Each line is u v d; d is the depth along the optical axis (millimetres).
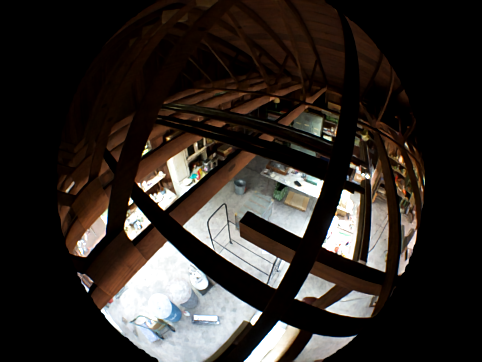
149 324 1794
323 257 699
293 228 3887
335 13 704
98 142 758
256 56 1870
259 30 2010
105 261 451
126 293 2457
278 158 1016
